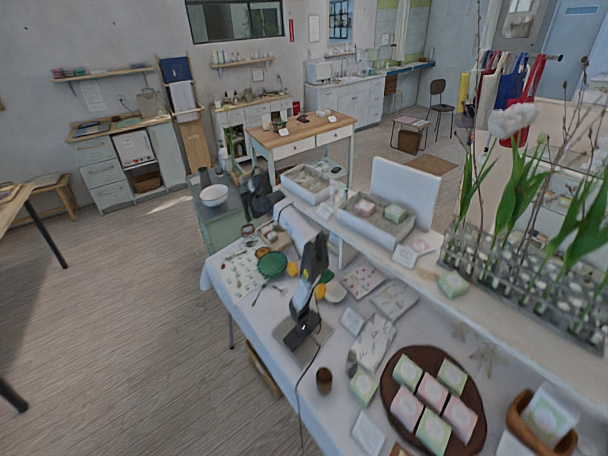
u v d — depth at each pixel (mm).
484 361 1012
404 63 6136
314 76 4650
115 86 3469
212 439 1547
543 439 795
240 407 1669
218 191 1964
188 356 1950
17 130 3129
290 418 1607
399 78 6229
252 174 1031
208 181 2046
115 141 3312
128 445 1549
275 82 4633
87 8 3070
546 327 870
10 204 2175
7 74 2925
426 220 1259
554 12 4456
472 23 5276
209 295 2384
